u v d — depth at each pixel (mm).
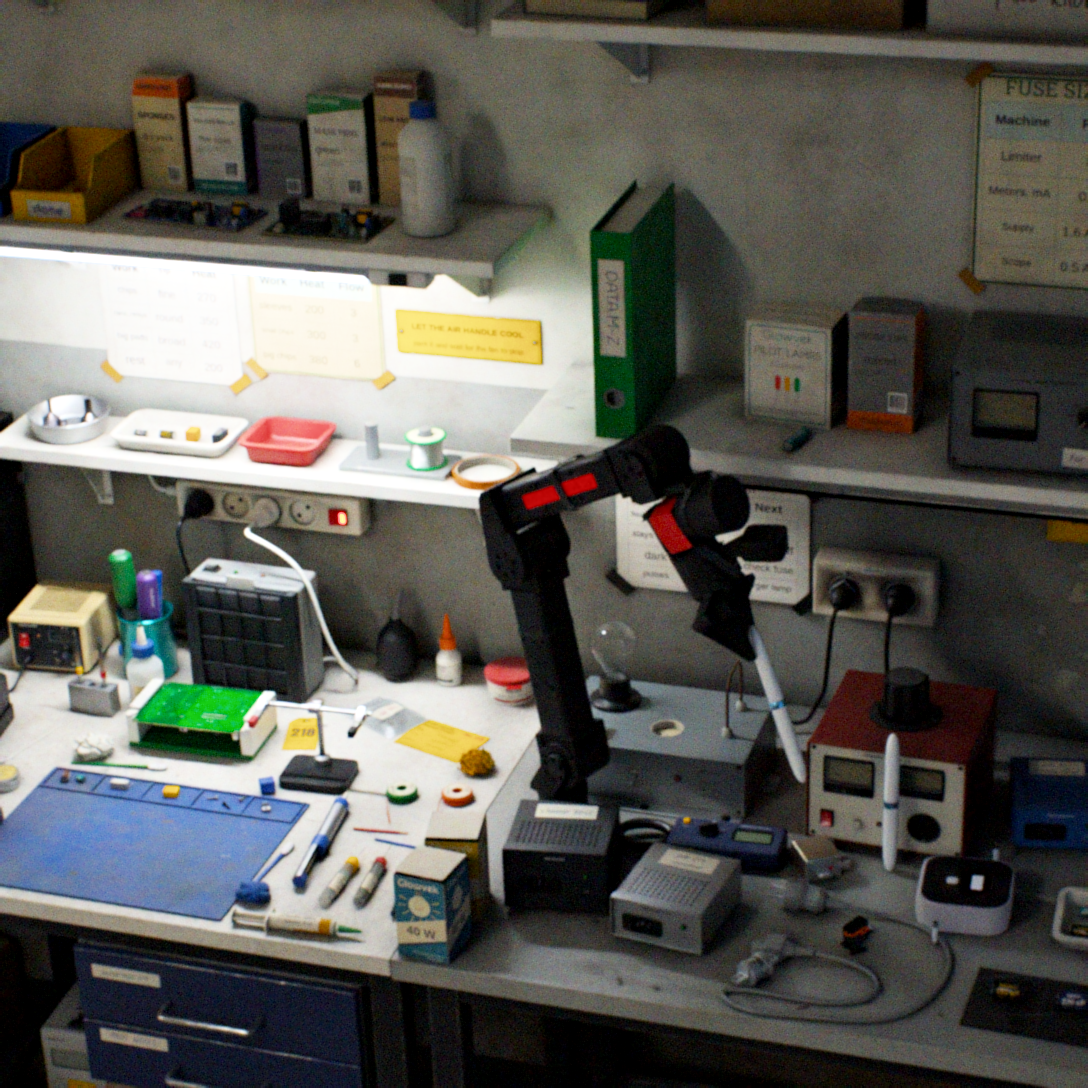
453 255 3092
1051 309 3103
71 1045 3830
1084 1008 2793
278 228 3186
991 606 3297
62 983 3984
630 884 2962
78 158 3391
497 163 3249
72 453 3484
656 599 3447
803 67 3072
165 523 3645
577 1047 3765
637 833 3167
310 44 3260
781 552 2822
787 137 3115
